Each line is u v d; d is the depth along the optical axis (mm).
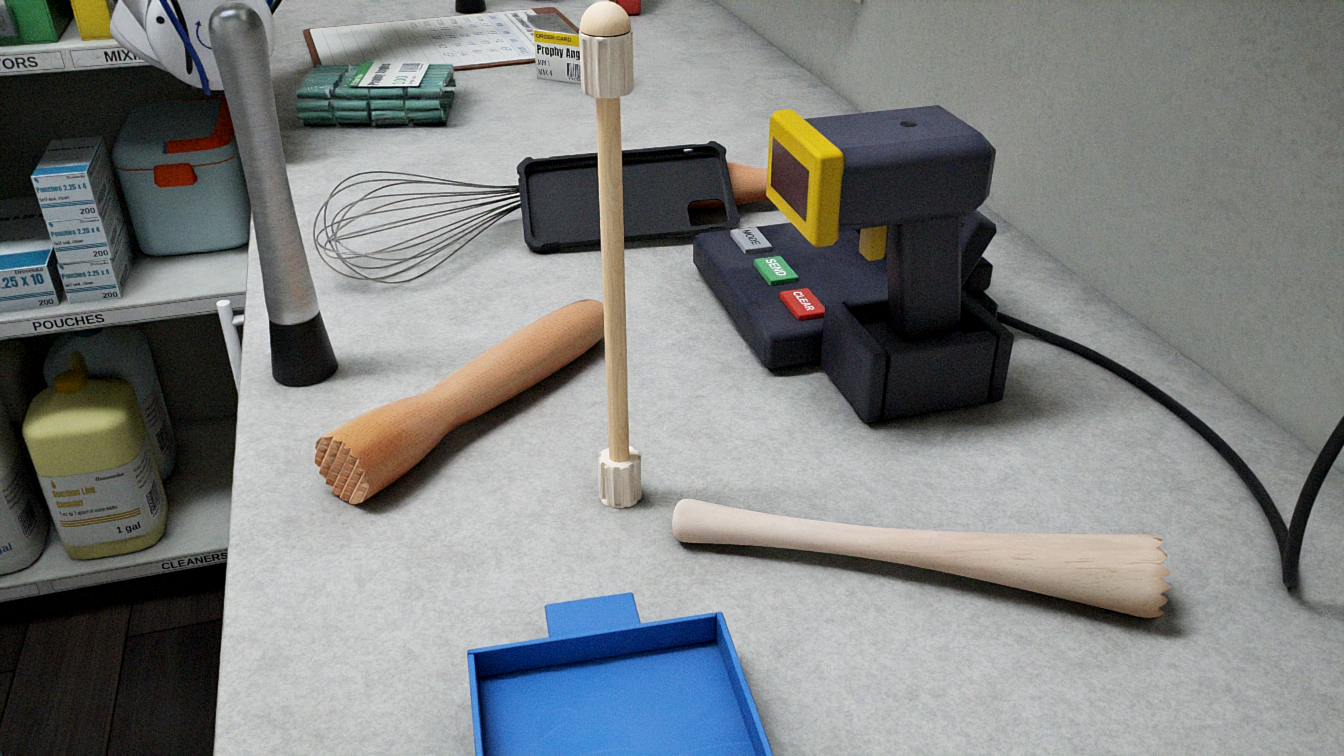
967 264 711
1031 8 840
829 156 561
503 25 1409
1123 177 767
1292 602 535
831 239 584
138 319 1575
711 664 488
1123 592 509
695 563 560
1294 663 502
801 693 488
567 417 671
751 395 690
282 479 620
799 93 1187
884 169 574
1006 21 874
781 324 704
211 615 1816
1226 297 690
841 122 606
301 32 1400
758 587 545
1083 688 490
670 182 897
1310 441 643
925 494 606
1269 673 497
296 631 522
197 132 1654
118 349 1833
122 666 1727
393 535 579
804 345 702
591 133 1087
